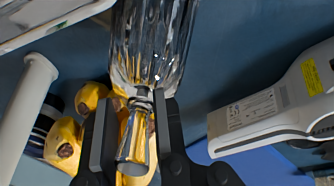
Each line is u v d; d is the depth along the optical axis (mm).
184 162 94
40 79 264
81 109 253
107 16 220
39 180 566
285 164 408
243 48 233
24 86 248
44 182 574
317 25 206
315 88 200
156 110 113
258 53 236
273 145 371
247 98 261
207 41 231
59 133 238
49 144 238
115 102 243
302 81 213
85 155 107
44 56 271
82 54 262
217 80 272
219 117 279
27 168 551
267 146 372
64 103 340
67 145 231
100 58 264
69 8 159
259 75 259
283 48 228
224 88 281
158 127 107
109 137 114
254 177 468
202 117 332
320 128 206
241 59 244
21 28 182
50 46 258
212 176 89
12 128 228
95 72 283
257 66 249
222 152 280
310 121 202
